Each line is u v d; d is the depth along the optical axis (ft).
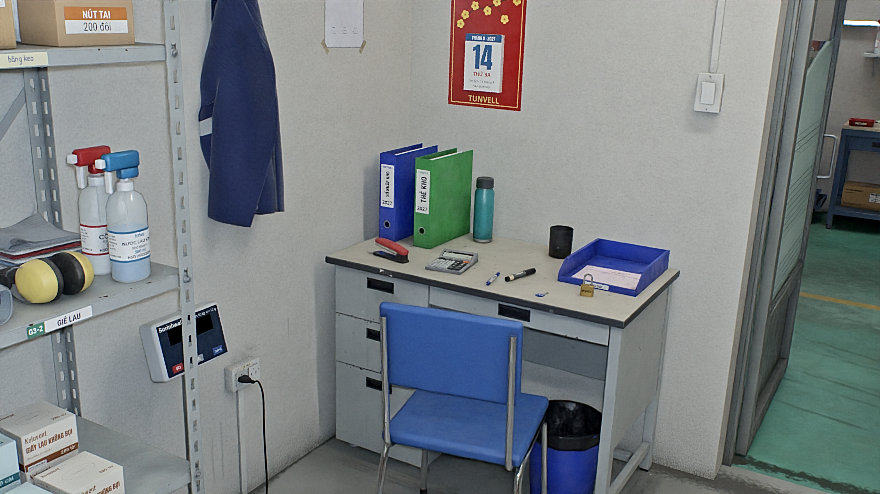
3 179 6.069
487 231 9.940
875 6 21.348
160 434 7.844
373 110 9.936
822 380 12.417
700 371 9.456
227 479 8.784
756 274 9.298
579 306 7.977
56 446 5.637
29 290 4.896
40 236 5.796
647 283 8.586
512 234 10.284
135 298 5.339
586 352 9.877
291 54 8.519
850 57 21.895
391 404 9.440
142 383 7.545
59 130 6.393
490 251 9.657
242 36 7.381
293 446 9.696
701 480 9.661
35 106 6.188
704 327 9.316
